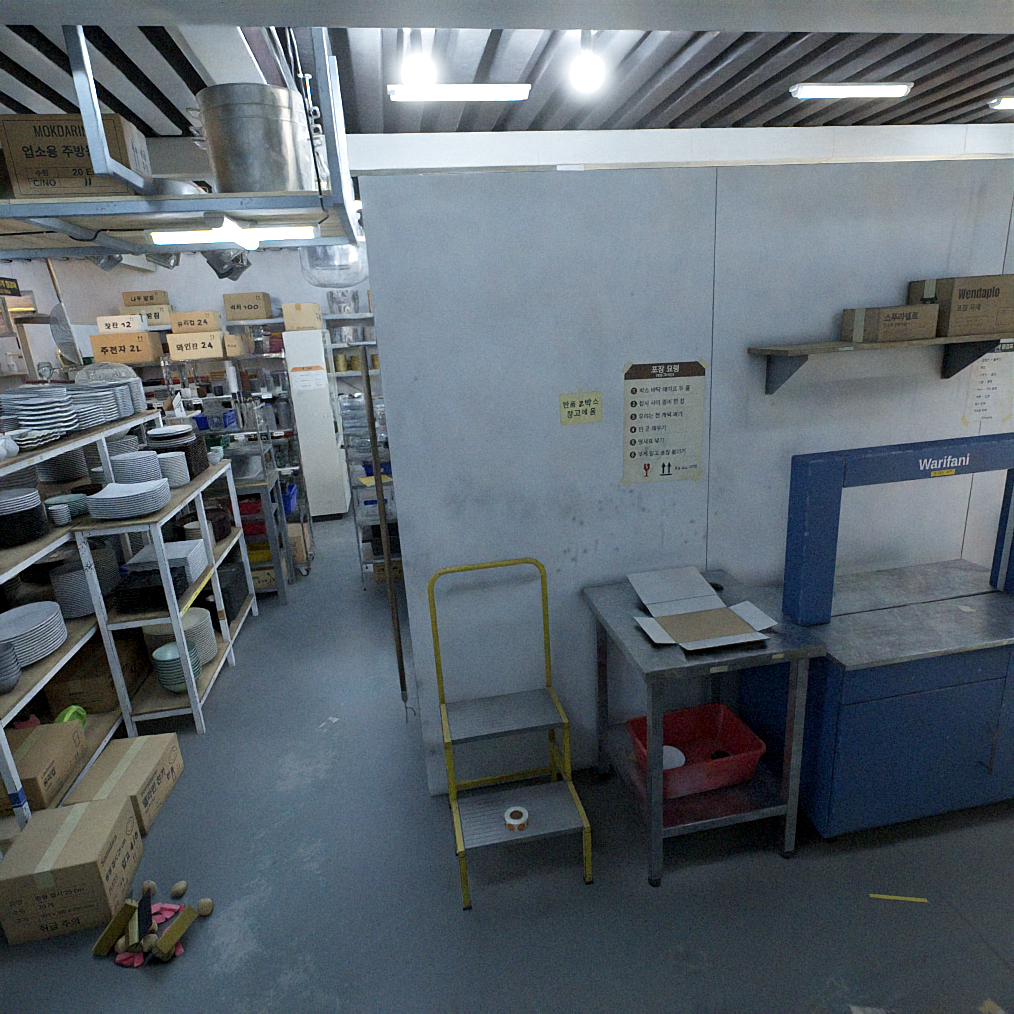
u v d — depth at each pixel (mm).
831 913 1910
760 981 1731
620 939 1872
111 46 2299
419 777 2601
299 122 1806
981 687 1984
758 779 2161
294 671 3485
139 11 1276
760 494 2396
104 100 2719
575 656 2437
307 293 7812
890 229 2212
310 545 5182
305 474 6080
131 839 2214
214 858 2260
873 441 2424
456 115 3138
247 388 5819
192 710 2939
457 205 1942
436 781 2473
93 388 3415
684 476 2319
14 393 3357
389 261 1949
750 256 2148
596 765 2591
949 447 2004
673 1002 1692
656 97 3063
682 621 2046
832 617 2142
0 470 2235
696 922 1909
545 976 1780
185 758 2814
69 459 3571
